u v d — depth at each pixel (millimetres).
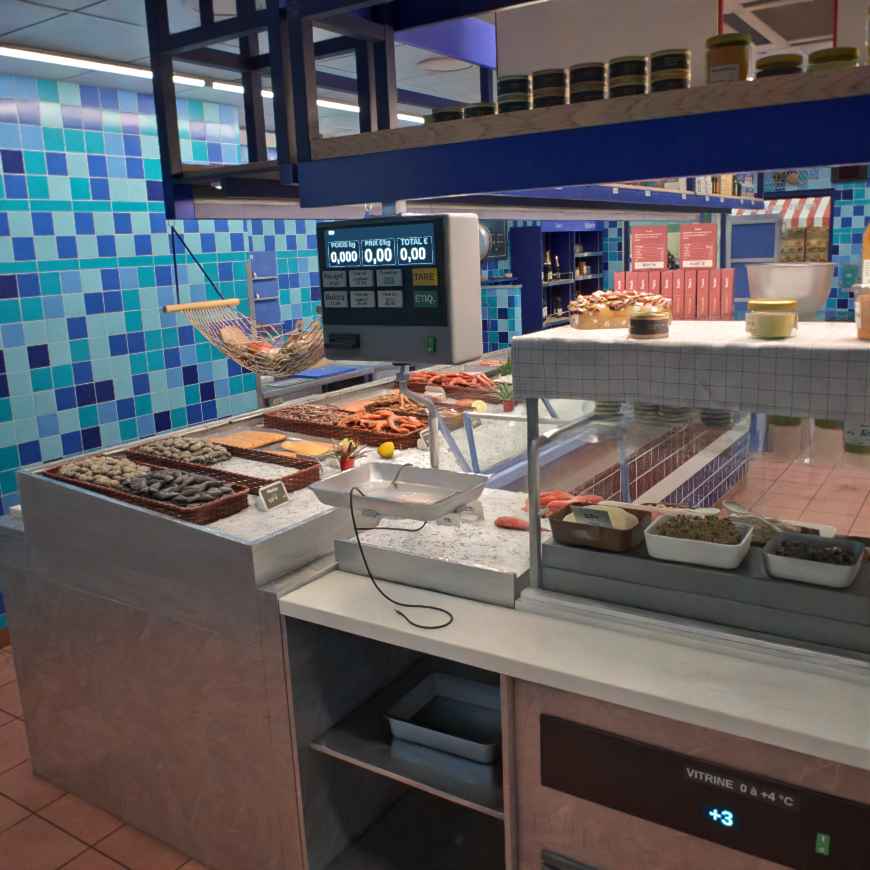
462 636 1756
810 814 1404
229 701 2175
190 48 2037
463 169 1667
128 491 2351
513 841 1759
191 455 2673
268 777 2149
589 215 4250
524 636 1743
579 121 1520
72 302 3991
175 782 2390
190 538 2129
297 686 2052
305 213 2540
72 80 3847
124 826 2574
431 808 2419
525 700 1691
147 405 4396
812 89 1304
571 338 1677
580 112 1516
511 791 1732
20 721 3196
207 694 2221
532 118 1568
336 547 2146
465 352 1846
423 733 2054
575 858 1700
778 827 1440
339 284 1927
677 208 4773
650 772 1558
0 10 2731
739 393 1505
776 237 6291
